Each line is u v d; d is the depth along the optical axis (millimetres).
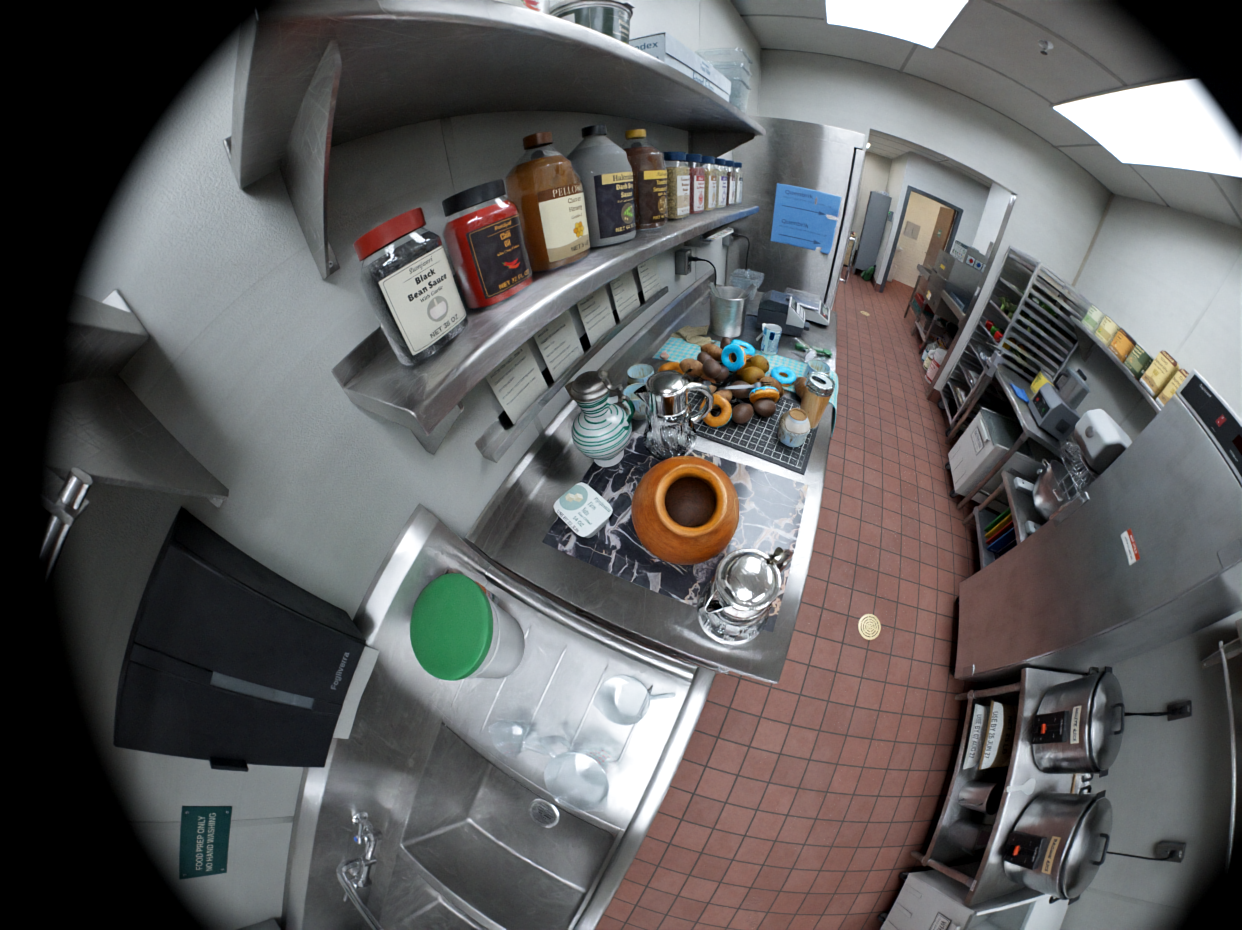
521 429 674
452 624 442
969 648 1115
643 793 441
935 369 2562
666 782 446
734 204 953
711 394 769
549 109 278
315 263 134
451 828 420
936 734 1067
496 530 709
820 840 836
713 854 835
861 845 779
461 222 210
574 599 667
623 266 423
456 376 242
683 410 742
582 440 749
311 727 155
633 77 201
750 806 982
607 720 529
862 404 2415
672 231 524
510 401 637
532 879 390
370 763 280
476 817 522
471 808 535
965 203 2243
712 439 924
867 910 500
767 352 1176
